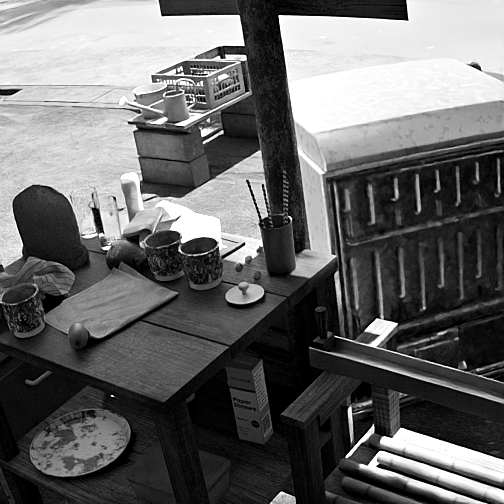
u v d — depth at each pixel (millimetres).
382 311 2575
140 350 1639
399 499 1659
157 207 1948
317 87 2653
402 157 2308
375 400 1816
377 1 1477
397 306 2576
